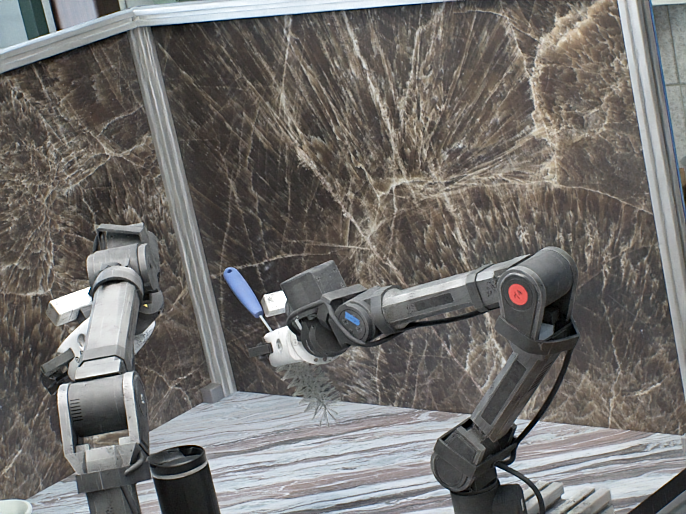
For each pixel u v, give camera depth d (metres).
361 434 3.031
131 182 3.206
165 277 3.270
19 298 3.036
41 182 3.063
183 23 3.137
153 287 2.248
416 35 2.826
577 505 2.499
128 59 3.194
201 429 3.209
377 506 2.737
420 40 2.824
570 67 2.666
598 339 2.799
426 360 3.040
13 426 3.033
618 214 2.698
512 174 2.798
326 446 3.012
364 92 2.931
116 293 2.173
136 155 3.213
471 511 2.382
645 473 2.656
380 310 2.365
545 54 2.686
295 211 3.117
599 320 2.786
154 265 2.282
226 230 3.241
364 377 3.145
